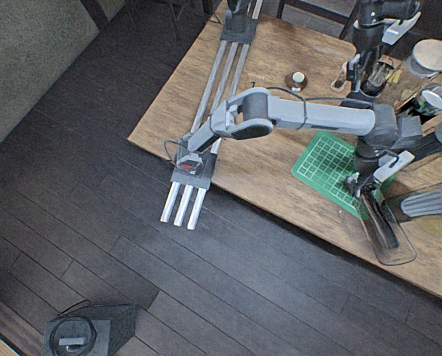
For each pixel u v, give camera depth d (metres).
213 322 1.266
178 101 0.912
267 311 1.269
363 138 0.544
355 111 0.472
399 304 1.248
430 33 1.734
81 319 1.052
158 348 1.244
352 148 0.820
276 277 1.315
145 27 1.883
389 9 0.471
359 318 1.239
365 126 0.468
